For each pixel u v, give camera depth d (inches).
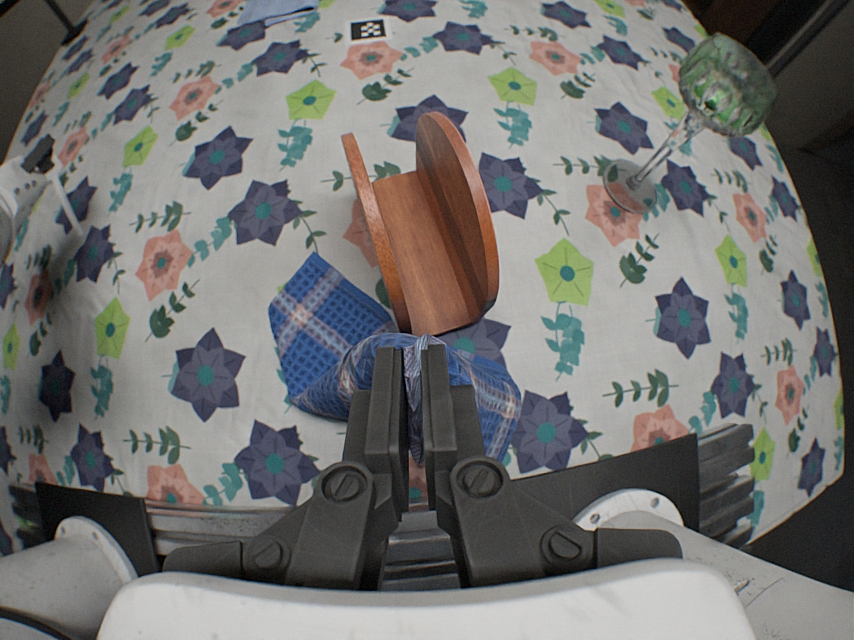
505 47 14.77
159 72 14.21
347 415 8.74
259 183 12.92
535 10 15.62
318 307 11.78
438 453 2.88
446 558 10.38
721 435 10.37
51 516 8.33
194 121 13.49
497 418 9.59
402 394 3.84
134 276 12.07
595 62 14.94
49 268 11.98
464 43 14.70
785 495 11.25
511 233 12.85
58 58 15.17
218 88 13.88
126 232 12.41
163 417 11.17
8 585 3.64
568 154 13.64
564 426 11.69
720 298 12.81
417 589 9.11
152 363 11.51
